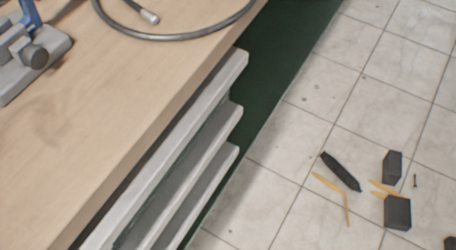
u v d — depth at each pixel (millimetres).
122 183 514
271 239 1335
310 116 1613
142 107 496
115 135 472
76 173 444
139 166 528
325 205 1407
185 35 552
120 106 495
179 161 687
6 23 501
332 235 1349
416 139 1570
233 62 633
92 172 445
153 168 527
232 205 1395
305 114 1618
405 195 1438
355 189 1410
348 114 1625
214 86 605
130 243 612
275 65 1513
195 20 583
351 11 1965
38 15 522
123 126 479
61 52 530
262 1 649
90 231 479
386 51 1825
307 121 1599
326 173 1476
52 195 429
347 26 1906
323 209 1399
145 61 537
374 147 1544
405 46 1846
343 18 1935
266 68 1503
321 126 1589
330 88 1696
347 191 1439
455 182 1473
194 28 574
